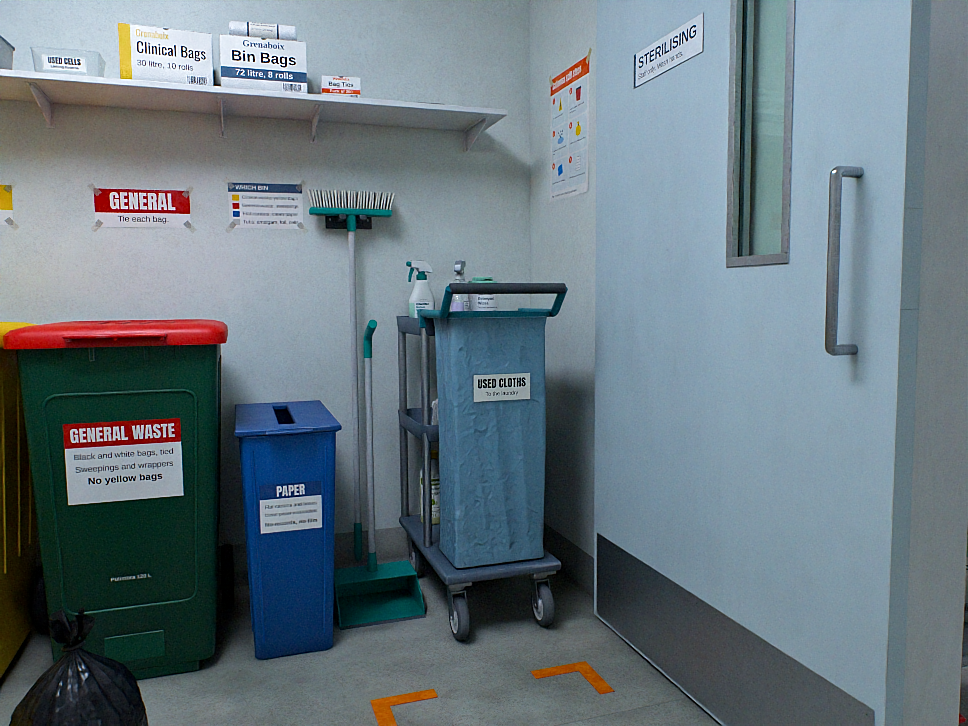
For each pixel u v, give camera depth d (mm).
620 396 2036
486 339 2053
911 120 1150
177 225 2385
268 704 1767
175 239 2388
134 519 1830
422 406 2259
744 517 1550
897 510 1200
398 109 2355
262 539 1948
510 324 2072
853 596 1279
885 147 1186
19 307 2261
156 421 1820
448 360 2077
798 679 1412
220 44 2168
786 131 1391
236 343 2471
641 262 1908
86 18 2262
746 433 1535
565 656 1992
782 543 1443
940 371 1228
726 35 1554
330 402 2586
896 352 1179
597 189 2125
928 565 1251
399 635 2125
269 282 2491
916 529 1236
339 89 2287
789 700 1437
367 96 2550
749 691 1551
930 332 1214
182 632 1899
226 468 2490
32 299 2270
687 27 1680
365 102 2285
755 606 1525
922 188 1167
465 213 2694
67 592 1800
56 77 2015
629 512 2010
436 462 2524
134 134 2327
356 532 2571
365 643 2077
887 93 1179
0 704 1776
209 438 1868
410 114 2419
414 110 2369
